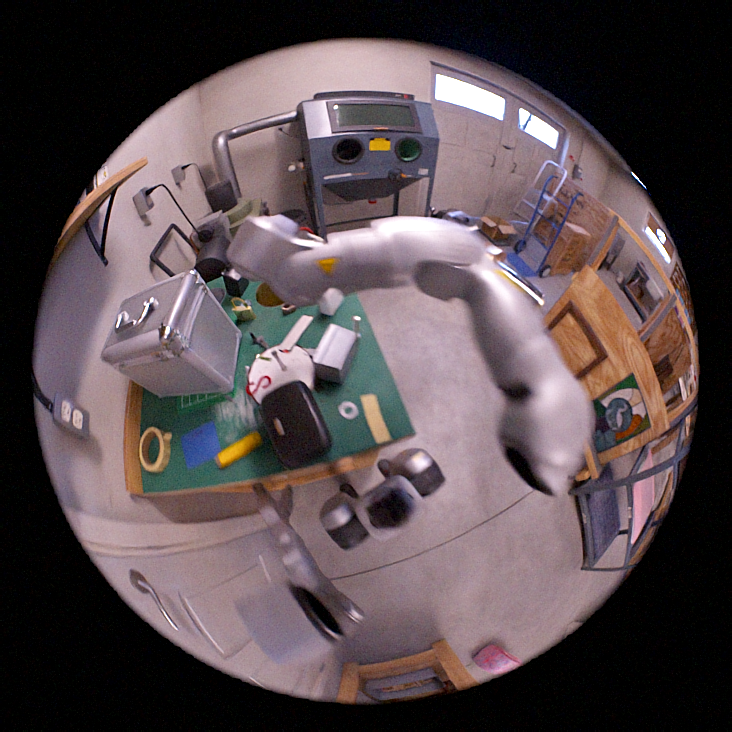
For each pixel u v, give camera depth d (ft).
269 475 1.185
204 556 1.391
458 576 2.766
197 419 1.327
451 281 0.637
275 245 0.514
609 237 1.789
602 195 5.547
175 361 0.964
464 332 5.116
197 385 1.258
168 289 0.906
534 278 6.306
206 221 2.153
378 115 3.435
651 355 2.272
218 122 2.328
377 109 3.245
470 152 5.203
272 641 0.214
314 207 5.713
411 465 1.693
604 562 1.842
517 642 1.340
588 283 2.620
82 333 0.731
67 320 0.521
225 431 1.298
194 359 1.002
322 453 1.182
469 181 6.425
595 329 2.737
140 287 1.571
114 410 1.054
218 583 1.323
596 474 2.583
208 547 1.534
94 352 0.888
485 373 4.620
